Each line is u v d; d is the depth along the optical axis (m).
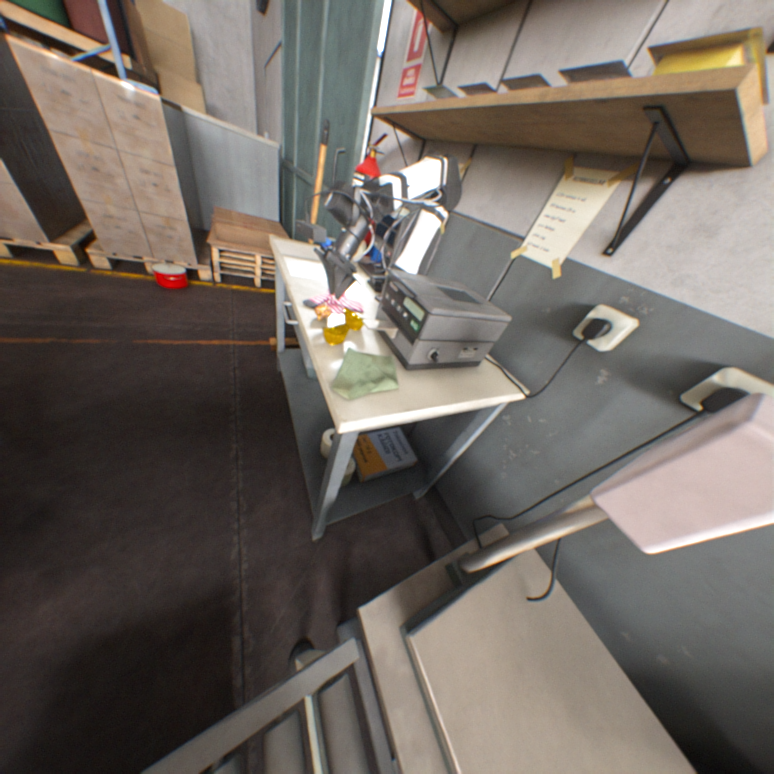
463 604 0.474
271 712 0.323
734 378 0.403
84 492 0.893
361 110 1.281
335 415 0.442
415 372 0.614
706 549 0.472
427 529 1.168
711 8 0.412
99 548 0.799
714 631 0.473
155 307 1.790
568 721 0.397
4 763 0.521
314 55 1.890
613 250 0.545
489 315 0.576
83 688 0.611
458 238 0.935
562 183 0.621
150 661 0.669
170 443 1.110
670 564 0.517
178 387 1.342
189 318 1.812
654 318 0.503
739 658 0.450
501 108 0.522
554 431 0.695
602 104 0.386
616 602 0.605
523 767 0.348
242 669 0.705
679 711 0.526
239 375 1.541
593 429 0.614
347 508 0.941
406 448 1.183
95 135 1.520
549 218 0.654
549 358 0.689
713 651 0.476
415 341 0.546
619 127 0.426
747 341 0.412
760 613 0.425
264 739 0.311
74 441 1.003
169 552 0.841
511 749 0.357
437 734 0.382
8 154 1.500
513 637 0.458
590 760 0.372
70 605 0.698
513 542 0.422
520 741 0.365
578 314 0.618
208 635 0.732
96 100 1.440
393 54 1.179
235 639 0.742
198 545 0.878
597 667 0.463
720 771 0.480
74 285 1.706
